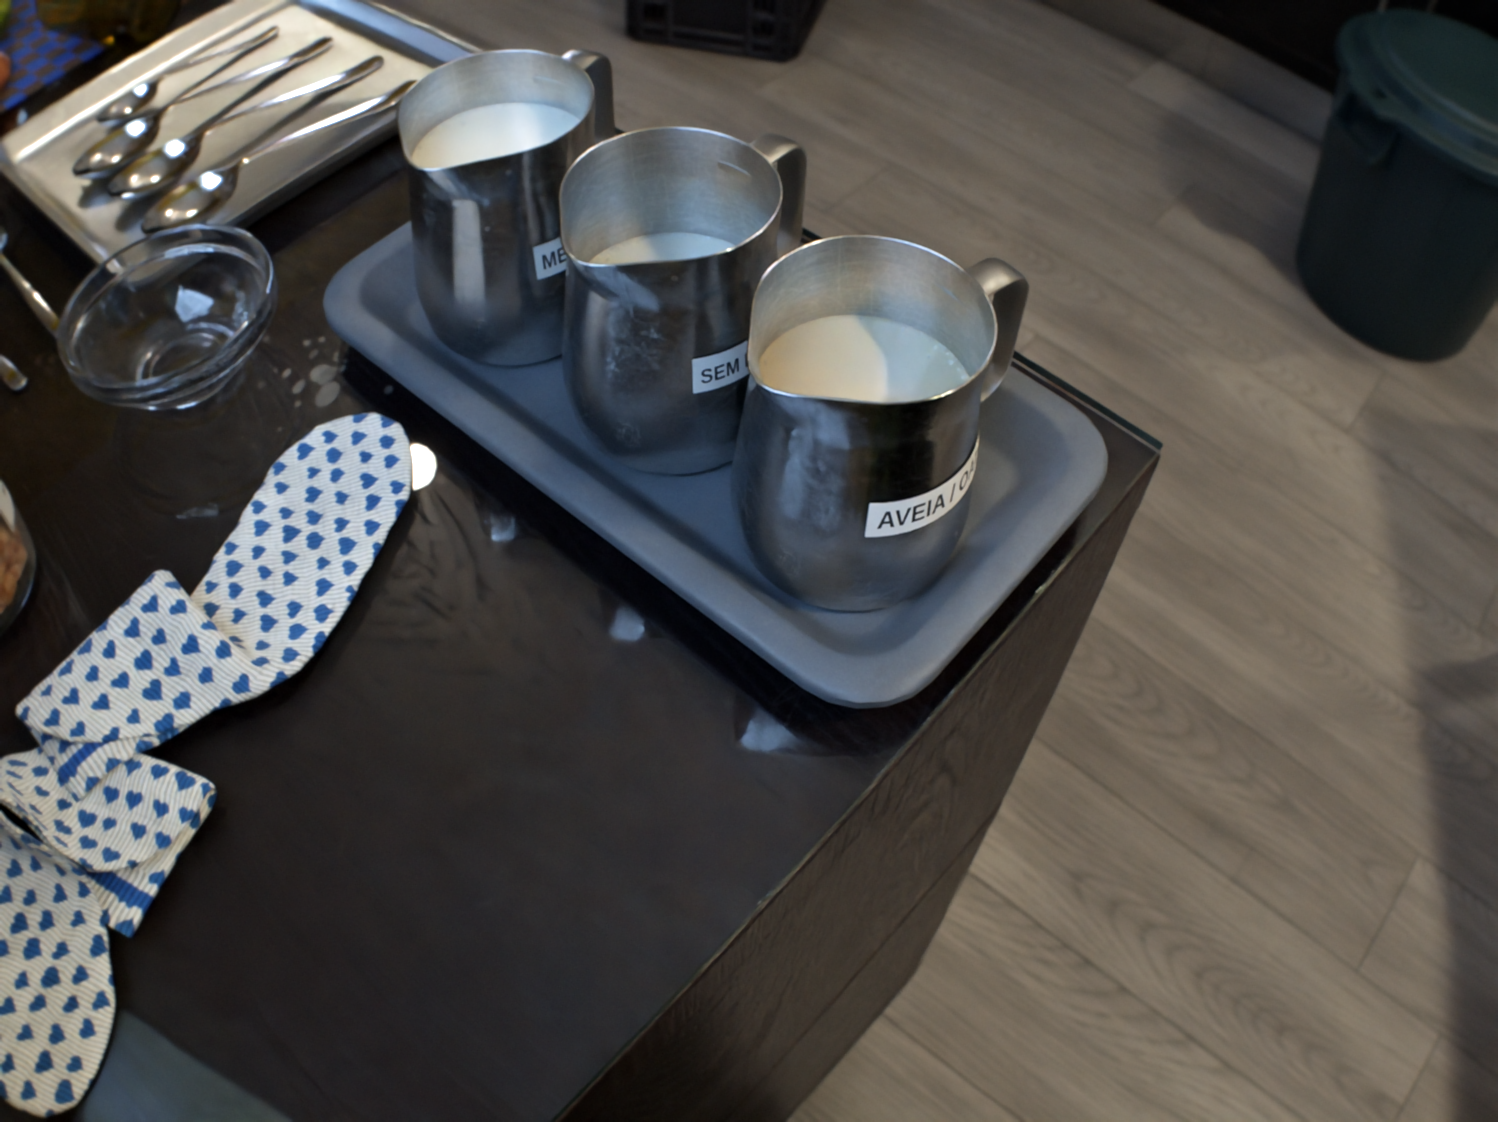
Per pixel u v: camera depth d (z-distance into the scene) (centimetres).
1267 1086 121.7
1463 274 165.8
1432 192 156.6
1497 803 141.0
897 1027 126.0
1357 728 147.1
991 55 228.8
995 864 136.6
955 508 43.5
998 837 138.5
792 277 41.8
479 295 49.1
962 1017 126.6
